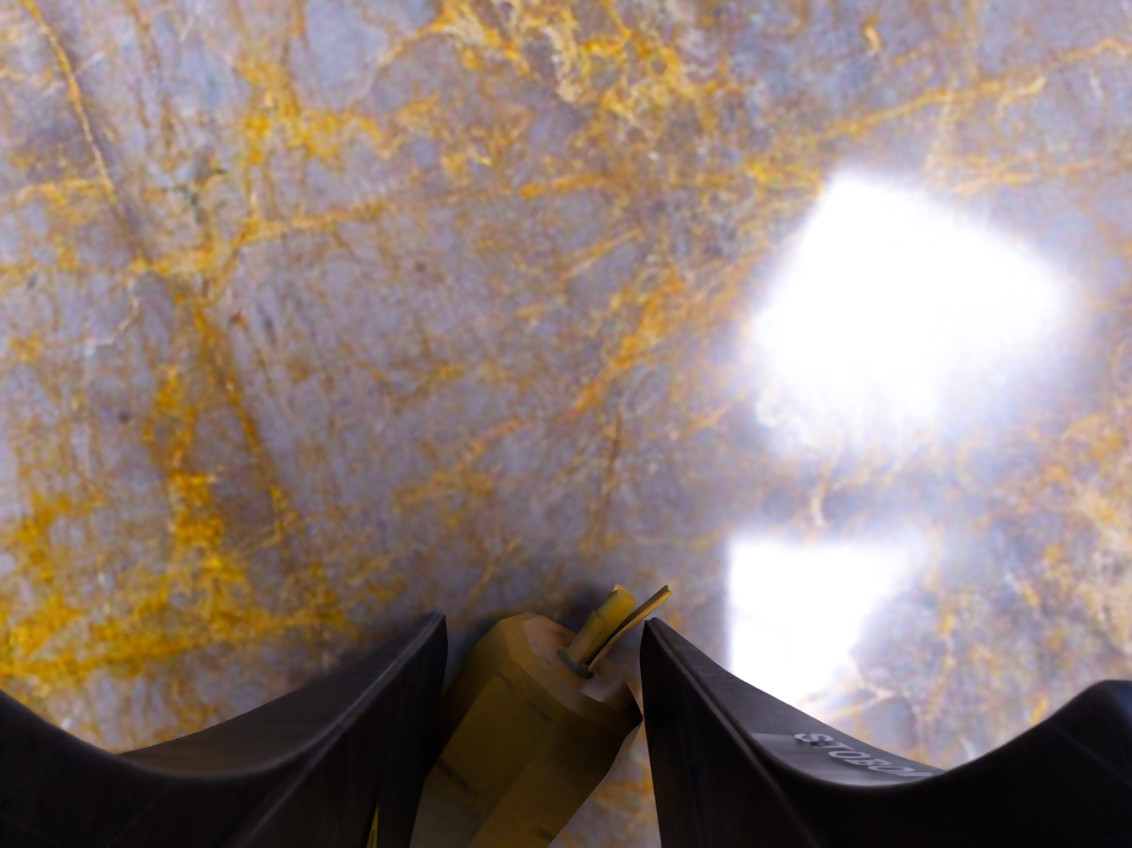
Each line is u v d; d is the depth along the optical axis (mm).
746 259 146
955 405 145
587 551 148
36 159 153
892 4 145
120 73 152
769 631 147
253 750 66
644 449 148
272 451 151
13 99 153
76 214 153
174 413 152
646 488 148
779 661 147
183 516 152
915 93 145
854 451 146
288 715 79
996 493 145
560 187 148
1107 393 143
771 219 146
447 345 149
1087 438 144
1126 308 143
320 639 151
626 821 148
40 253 153
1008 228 144
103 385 153
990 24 144
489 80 149
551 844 149
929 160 145
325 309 150
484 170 149
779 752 72
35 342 153
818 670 146
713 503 147
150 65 152
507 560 149
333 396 150
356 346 150
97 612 153
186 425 152
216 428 152
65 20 152
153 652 153
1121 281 143
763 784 69
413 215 149
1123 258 143
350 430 150
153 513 152
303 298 151
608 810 148
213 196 151
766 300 146
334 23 150
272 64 151
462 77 149
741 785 76
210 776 51
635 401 148
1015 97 144
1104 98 143
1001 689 145
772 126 146
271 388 151
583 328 148
